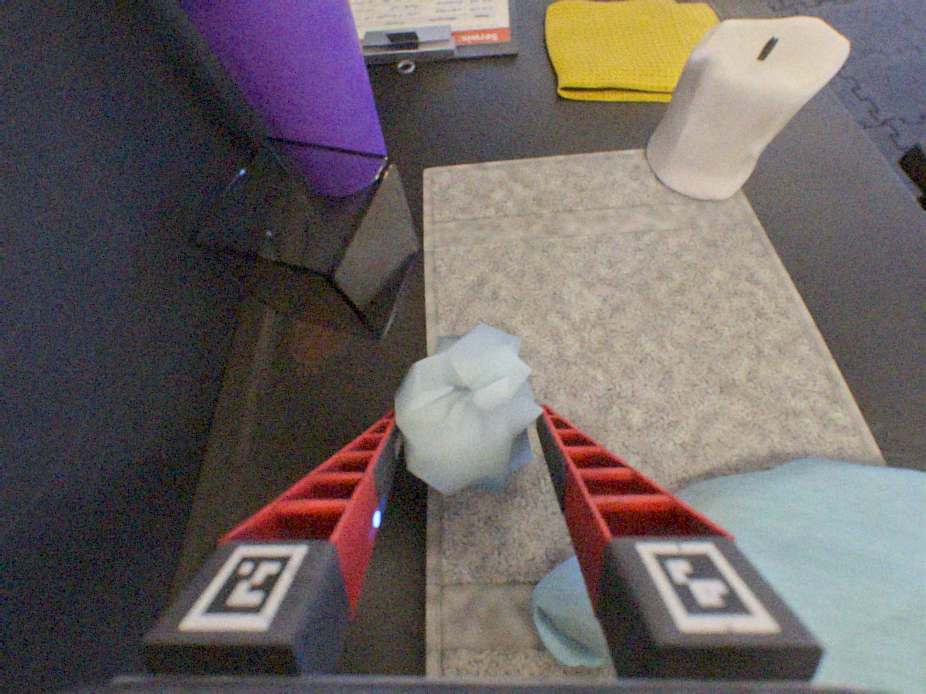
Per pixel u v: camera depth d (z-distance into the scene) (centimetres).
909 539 12.7
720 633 6.1
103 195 14.7
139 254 16.1
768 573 12.3
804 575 12.1
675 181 22.8
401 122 29.3
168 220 17.8
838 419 16.9
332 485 11.2
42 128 12.7
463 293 21.5
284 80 18.0
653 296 20.4
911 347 18.4
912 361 18.1
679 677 6.3
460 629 14.8
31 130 12.4
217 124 21.8
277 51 16.8
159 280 17.0
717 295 20.1
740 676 6.2
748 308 19.6
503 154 26.8
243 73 17.9
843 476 14.2
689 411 17.6
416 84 31.3
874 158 23.8
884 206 22.1
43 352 12.3
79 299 13.5
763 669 6.2
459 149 27.4
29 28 12.5
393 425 14.7
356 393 19.9
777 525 13.3
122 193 15.5
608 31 31.3
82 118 14.1
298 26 16.3
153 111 17.3
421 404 13.0
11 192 11.7
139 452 15.5
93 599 13.3
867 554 12.2
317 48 17.5
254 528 9.3
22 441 11.6
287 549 8.2
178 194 18.5
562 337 19.8
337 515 9.9
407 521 17.0
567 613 13.0
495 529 16.2
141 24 17.0
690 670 6.2
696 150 20.7
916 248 20.8
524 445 15.9
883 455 16.5
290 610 6.8
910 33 167.1
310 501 9.9
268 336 21.8
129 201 15.8
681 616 6.4
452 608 15.1
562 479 11.6
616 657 7.7
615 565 7.6
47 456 12.2
